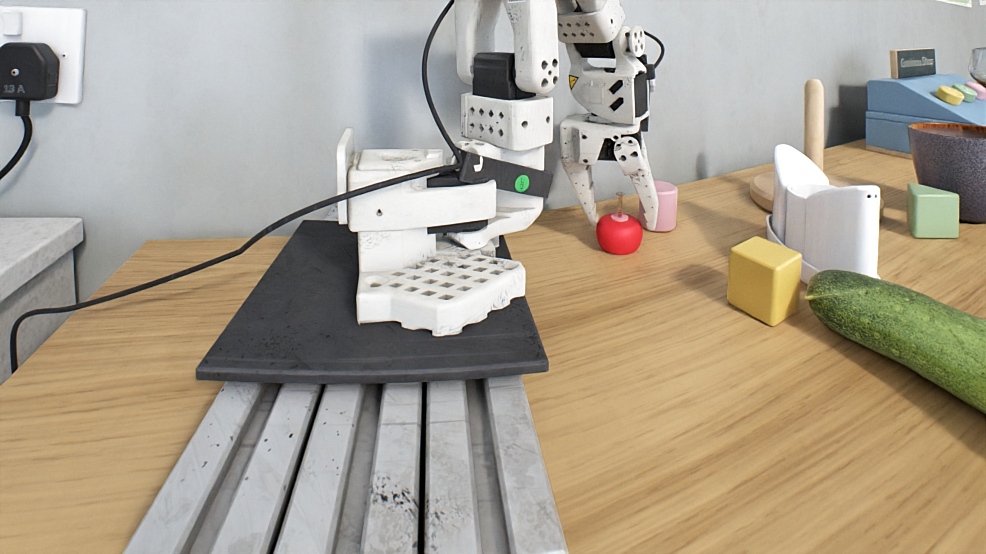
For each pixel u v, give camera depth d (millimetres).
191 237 327
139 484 116
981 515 101
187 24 344
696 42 524
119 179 313
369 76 393
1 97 266
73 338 181
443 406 131
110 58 320
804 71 596
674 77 507
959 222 302
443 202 205
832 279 203
